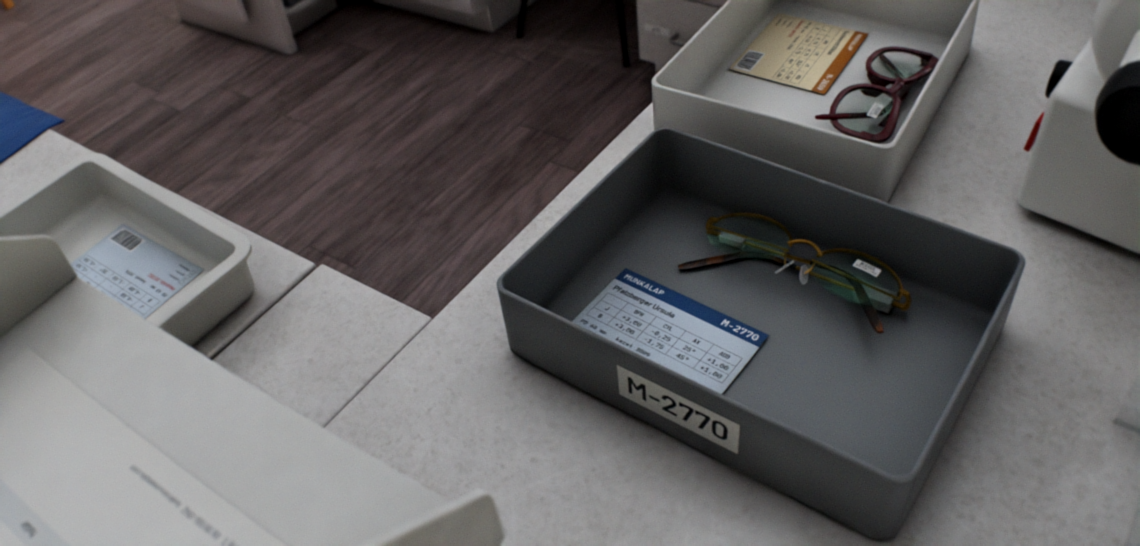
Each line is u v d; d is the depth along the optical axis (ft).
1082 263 1.749
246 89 8.293
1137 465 1.413
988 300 1.646
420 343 1.778
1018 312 1.677
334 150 7.424
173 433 1.110
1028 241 1.808
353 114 7.781
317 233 6.684
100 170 2.135
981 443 1.483
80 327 1.265
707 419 1.446
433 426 1.630
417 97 7.865
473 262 6.289
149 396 1.158
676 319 1.737
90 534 1.010
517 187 6.829
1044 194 1.799
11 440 1.123
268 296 1.917
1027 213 1.868
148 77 8.692
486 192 6.824
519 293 1.691
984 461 1.457
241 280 1.861
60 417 1.144
